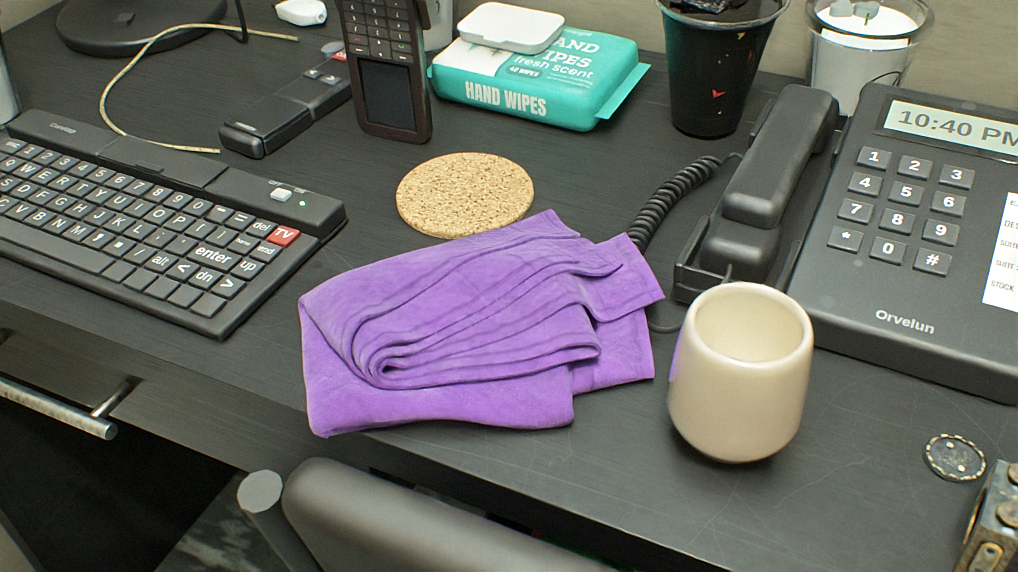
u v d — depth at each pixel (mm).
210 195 643
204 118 751
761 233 532
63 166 681
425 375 494
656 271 589
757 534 442
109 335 562
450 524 380
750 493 460
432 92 770
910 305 514
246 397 529
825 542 438
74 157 696
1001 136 581
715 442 444
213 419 625
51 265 599
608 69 714
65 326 574
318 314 530
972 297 512
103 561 1175
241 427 614
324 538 398
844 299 522
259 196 633
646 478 469
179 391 562
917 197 557
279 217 621
